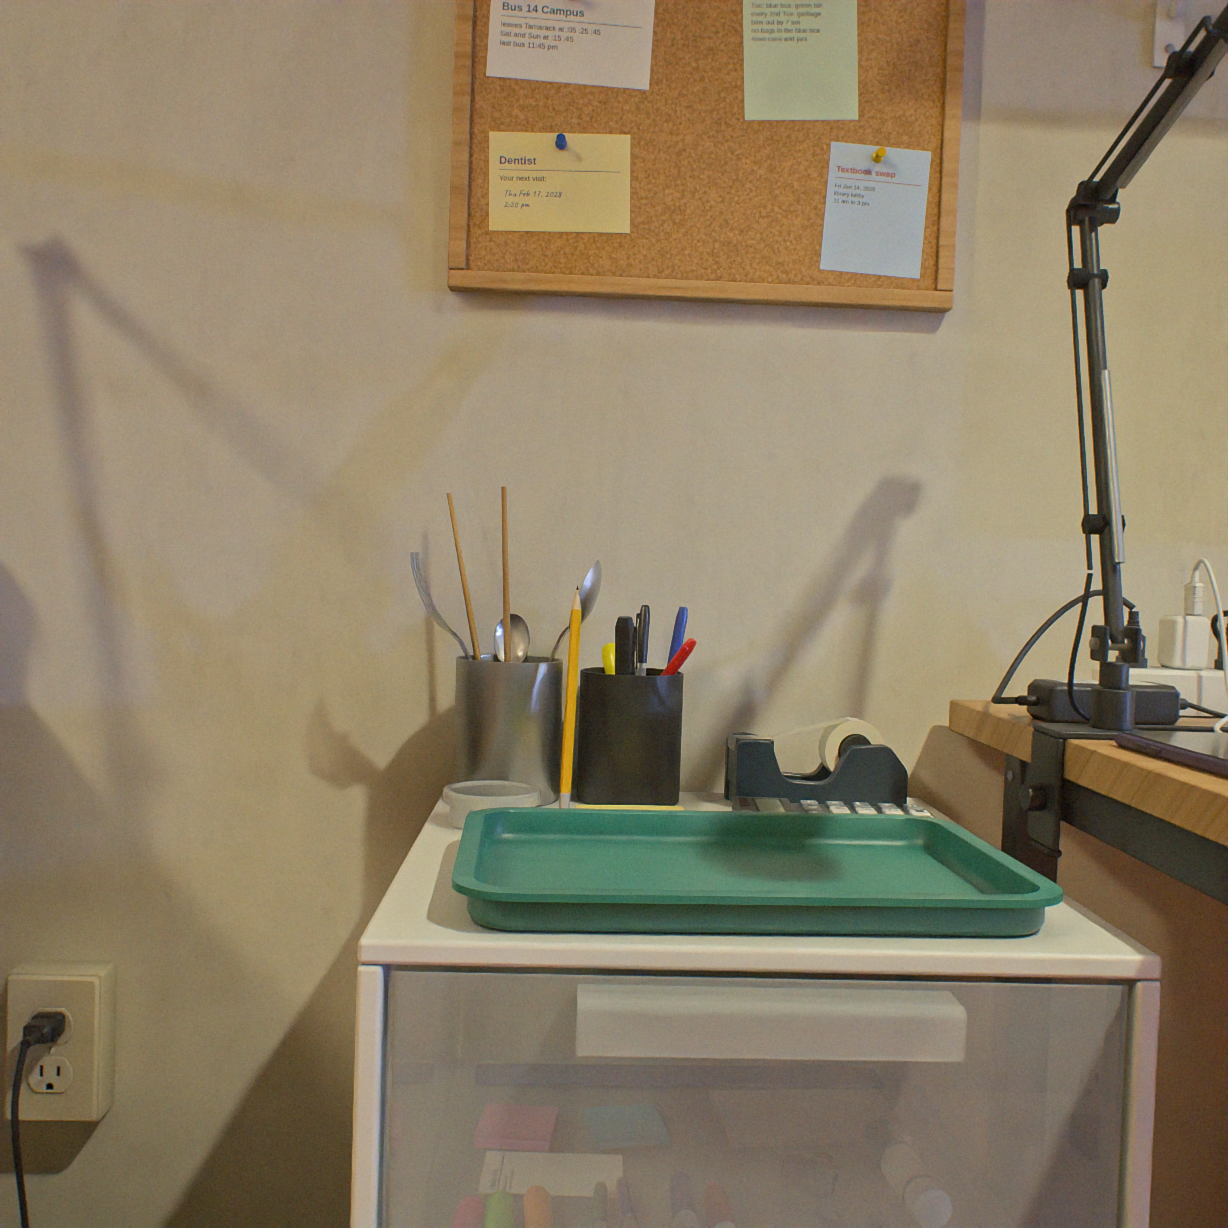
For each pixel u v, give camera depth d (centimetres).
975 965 57.6
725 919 58.7
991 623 99.7
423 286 96.7
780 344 98.1
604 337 97.5
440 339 96.9
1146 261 99.1
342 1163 99.1
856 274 96.9
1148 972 58.0
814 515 98.7
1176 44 98.0
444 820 83.3
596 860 72.1
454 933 57.9
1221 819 57.1
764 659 99.0
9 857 97.1
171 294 95.9
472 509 97.6
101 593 96.6
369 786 98.1
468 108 94.8
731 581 98.6
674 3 95.5
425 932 57.9
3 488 96.0
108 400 96.1
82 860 97.3
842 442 98.6
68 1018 94.1
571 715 86.2
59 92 95.0
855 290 96.6
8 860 97.1
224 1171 98.7
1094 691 77.1
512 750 88.0
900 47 96.4
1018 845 84.1
